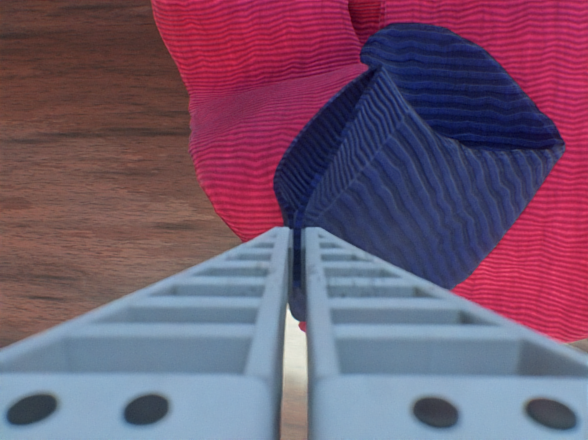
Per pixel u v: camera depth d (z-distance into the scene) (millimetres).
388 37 213
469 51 212
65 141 281
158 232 279
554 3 204
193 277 86
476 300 238
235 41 232
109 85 270
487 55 211
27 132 285
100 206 284
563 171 206
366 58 203
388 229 174
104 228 286
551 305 220
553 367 58
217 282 84
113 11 262
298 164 145
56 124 280
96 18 265
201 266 93
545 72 206
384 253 187
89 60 270
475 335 63
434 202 176
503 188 188
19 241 299
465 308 72
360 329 64
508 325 65
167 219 277
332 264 95
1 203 297
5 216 298
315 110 173
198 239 275
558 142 199
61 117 279
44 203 291
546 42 205
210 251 275
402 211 170
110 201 282
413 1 215
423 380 51
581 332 215
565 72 205
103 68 269
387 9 216
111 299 293
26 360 58
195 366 64
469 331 64
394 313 73
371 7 225
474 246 203
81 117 276
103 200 283
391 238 180
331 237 119
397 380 51
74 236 291
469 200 185
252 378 52
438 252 200
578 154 203
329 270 94
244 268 94
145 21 259
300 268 121
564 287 215
